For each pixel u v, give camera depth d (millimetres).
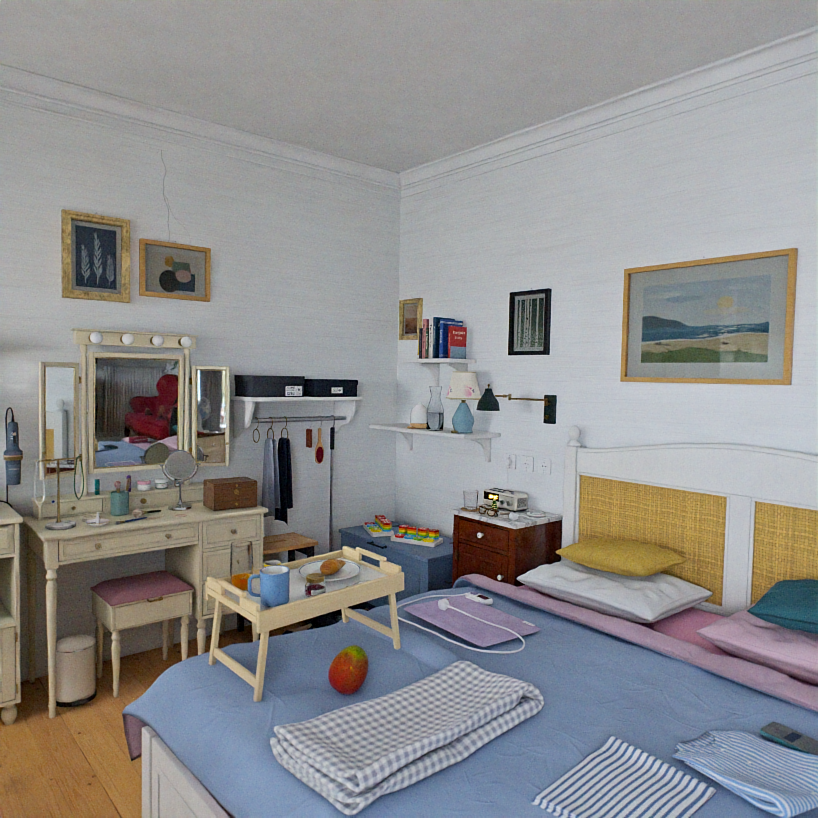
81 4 2318
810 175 2472
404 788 1399
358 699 1766
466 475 3886
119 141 3184
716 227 2743
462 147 3688
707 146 2766
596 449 3122
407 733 1547
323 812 1315
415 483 4240
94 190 3123
